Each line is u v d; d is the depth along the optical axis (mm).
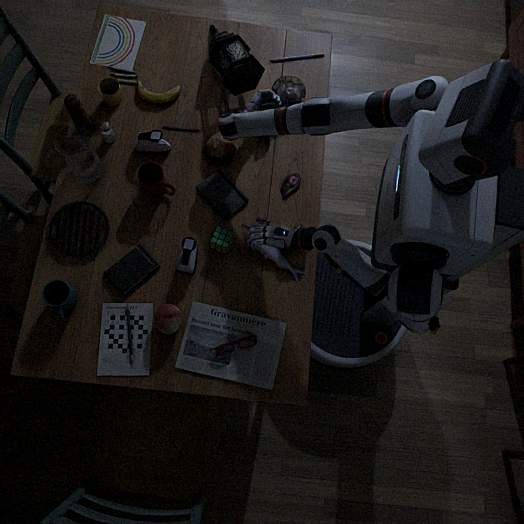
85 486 1547
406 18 2869
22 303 1817
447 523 2124
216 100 1769
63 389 2170
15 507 2029
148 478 1681
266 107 1712
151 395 1760
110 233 1604
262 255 1618
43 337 1498
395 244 1056
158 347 1513
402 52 2799
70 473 2079
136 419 1734
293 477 2134
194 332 1527
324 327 2063
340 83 2713
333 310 2084
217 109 1759
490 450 2222
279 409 2209
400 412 2241
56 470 2078
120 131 1710
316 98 1373
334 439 2189
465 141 801
